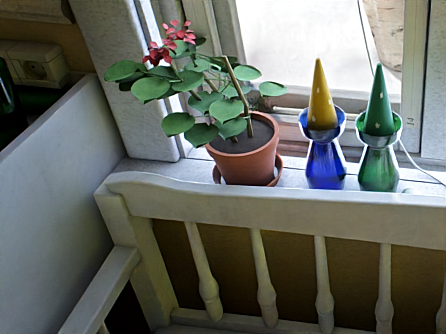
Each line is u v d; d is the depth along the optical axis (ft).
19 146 2.799
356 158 3.651
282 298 4.494
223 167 3.221
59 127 3.052
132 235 3.401
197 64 3.123
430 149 3.524
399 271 4.065
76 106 3.168
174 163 3.615
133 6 2.972
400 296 4.246
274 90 3.262
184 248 4.272
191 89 2.805
